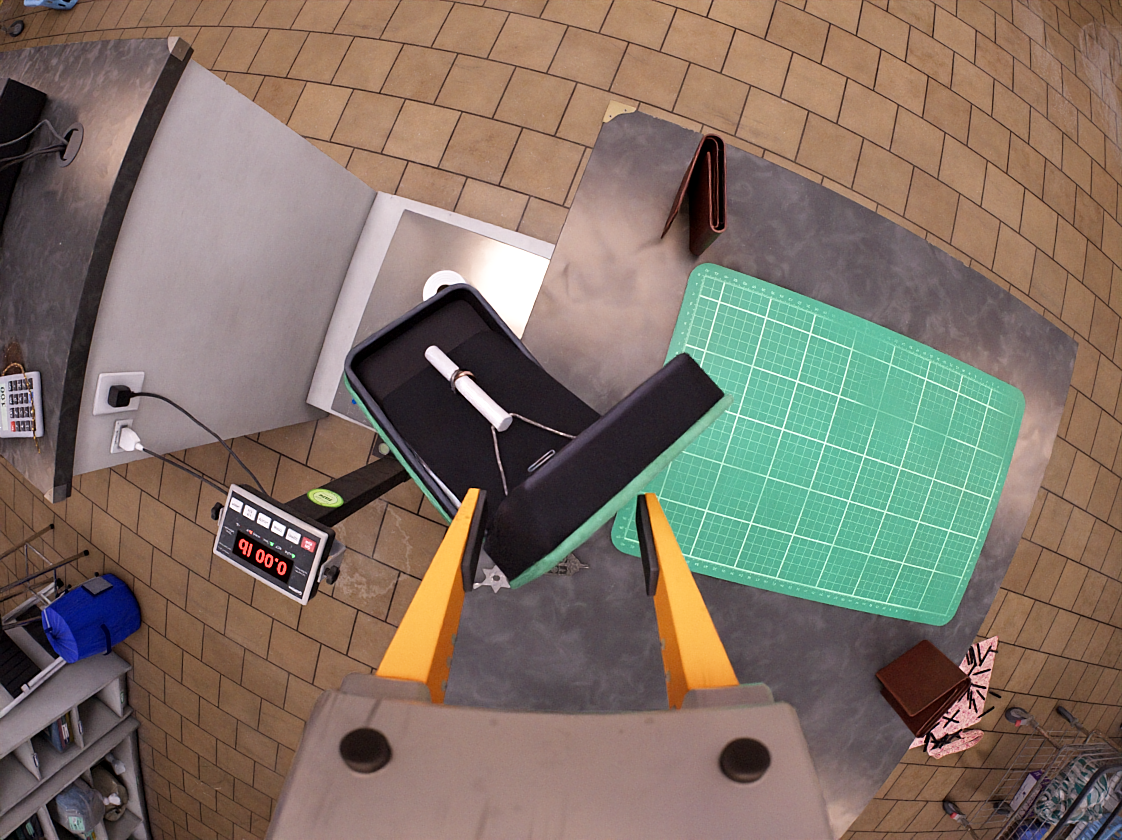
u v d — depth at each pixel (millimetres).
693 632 101
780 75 1496
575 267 539
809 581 546
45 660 1514
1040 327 506
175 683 1828
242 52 1594
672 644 103
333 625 1736
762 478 541
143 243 685
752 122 1518
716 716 61
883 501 534
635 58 1523
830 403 530
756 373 533
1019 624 1581
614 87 1537
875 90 1473
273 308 1152
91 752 1518
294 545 702
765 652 558
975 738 1628
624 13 1510
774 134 1517
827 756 565
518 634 573
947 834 1675
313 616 1739
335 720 58
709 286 529
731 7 1483
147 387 810
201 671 1807
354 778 51
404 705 62
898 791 1667
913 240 512
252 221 951
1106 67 1329
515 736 59
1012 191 1459
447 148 1584
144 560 1782
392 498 1682
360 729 56
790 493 540
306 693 1772
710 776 53
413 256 1298
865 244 517
